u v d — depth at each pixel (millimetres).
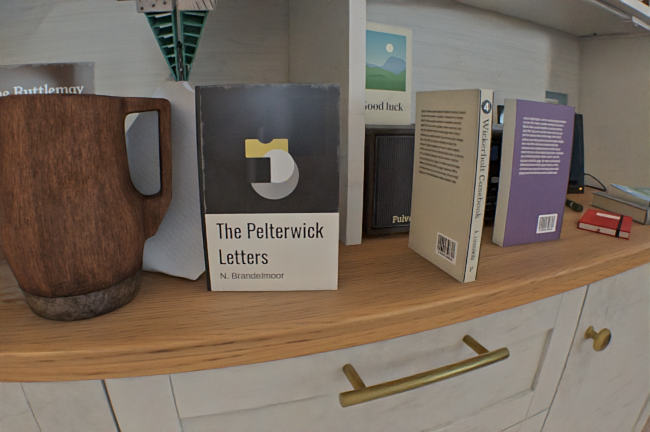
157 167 355
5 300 289
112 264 276
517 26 770
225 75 624
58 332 252
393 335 307
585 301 415
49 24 510
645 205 544
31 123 227
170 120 314
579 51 847
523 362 414
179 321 283
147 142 345
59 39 523
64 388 249
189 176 362
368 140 438
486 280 353
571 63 847
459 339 354
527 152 418
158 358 252
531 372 427
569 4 602
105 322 273
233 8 598
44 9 500
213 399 289
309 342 284
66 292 257
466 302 324
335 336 290
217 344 262
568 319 411
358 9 388
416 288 342
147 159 351
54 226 240
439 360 353
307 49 539
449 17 716
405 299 322
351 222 449
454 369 303
